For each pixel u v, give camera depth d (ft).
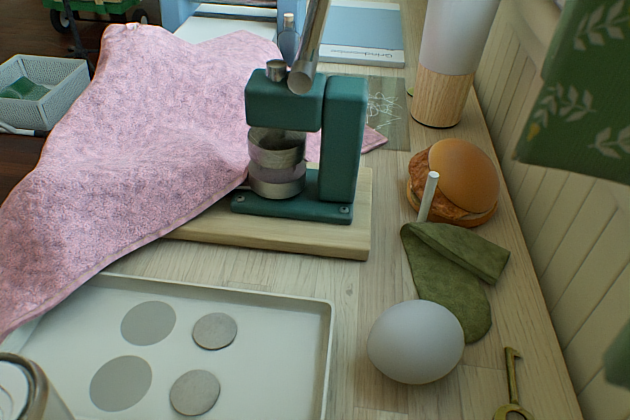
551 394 1.202
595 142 0.573
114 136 1.657
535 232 1.714
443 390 1.202
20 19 9.891
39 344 1.256
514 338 1.328
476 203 1.596
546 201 1.651
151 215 1.506
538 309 1.408
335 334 1.321
